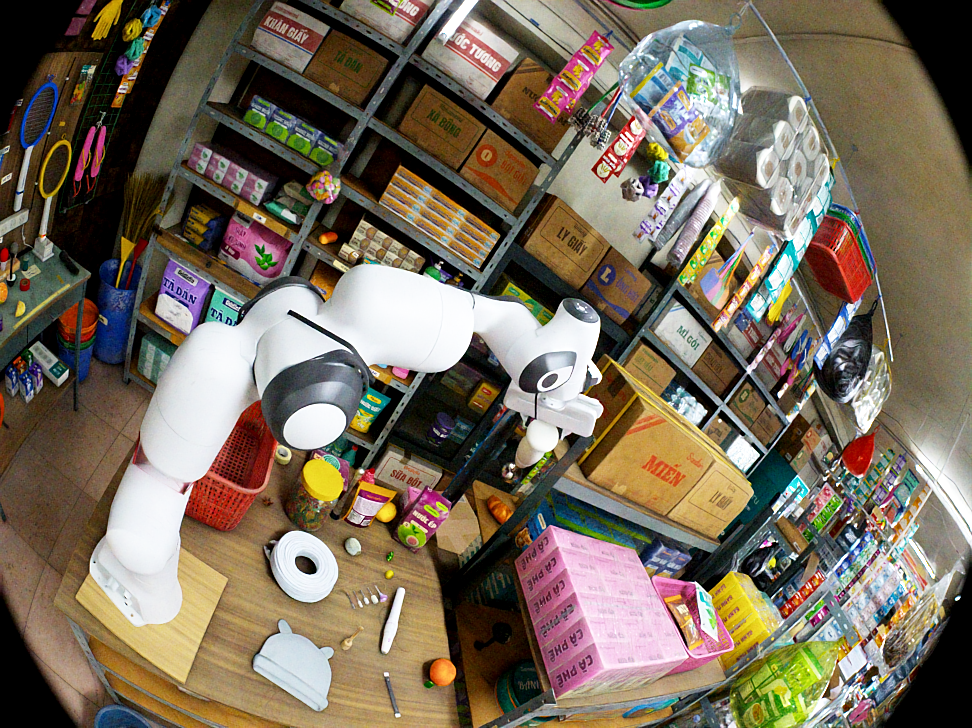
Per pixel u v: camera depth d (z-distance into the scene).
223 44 1.443
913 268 0.946
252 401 0.428
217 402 0.364
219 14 1.344
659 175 1.571
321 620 0.803
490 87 1.563
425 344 0.460
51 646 0.553
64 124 0.771
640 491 1.113
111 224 1.622
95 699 0.581
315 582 0.823
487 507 1.293
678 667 0.882
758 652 1.008
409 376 2.219
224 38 1.427
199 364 0.345
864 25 0.396
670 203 1.705
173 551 0.438
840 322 1.148
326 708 0.628
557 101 1.442
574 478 1.008
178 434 0.358
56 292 0.952
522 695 0.863
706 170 1.938
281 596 0.783
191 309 1.764
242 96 1.616
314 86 1.405
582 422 0.813
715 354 2.434
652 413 0.992
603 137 1.520
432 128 1.600
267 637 0.679
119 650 0.405
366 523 1.112
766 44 0.856
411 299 0.438
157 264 1.896
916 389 1.481
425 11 1.360
